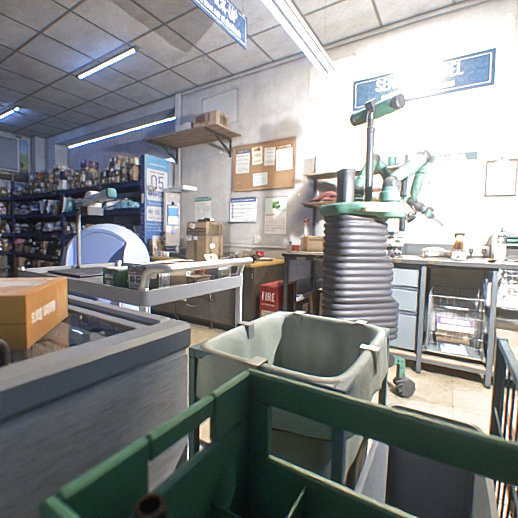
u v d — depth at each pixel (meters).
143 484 0.305
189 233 3.375
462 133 2.748
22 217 5.908
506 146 2.585
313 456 0.589
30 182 5.606
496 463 0.315
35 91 4.572
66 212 5.005
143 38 3.302
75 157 6.750
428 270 2.867
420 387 2.140
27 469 0.340
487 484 0.574
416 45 2.910
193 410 0.366
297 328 1.008
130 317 0.595
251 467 0.478
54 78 4.185
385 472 0.793
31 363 0.362
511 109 2.556
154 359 0.483
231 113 4.101
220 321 3.323
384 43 3.060
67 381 0.369
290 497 0.444
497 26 2.577
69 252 1.581
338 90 3.328
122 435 0.441
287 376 0.573
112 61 3.682
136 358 0.451
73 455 0.383
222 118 3.822
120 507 0.283
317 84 3.450
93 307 0.665
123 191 4.738
